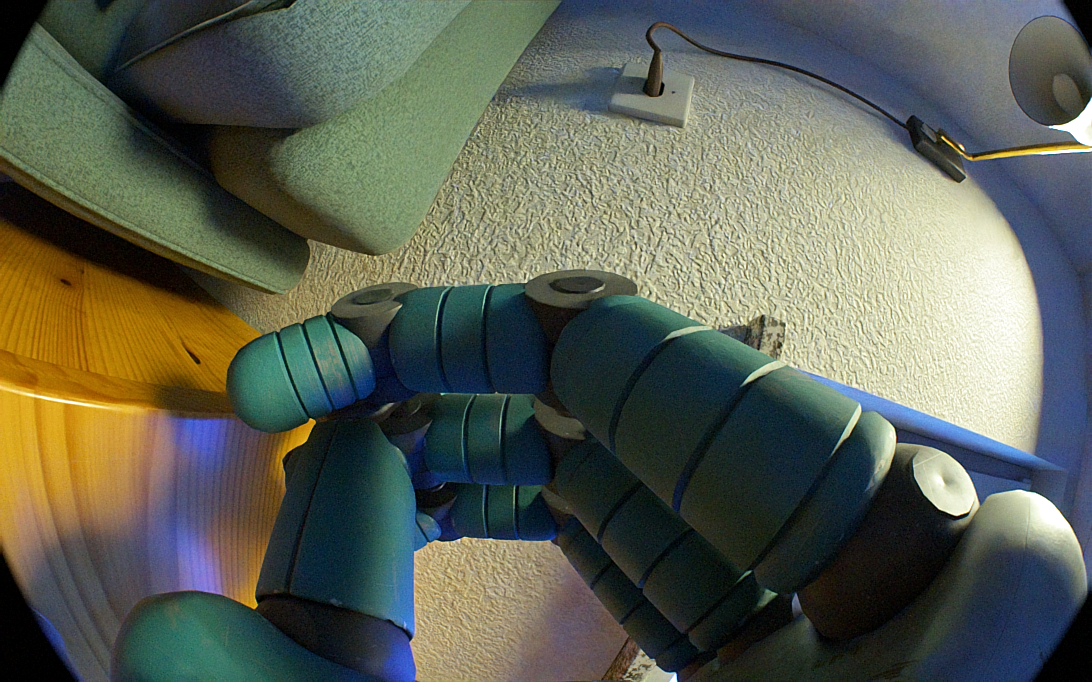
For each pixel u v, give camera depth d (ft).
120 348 0.242
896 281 0.777
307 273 1.057
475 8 0.604
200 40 0.169
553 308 0.234
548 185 0.993
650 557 0.192
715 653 0.176
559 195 0.980
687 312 0.858
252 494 0.373
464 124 0.796
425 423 0.303
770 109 0.972
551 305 0.235
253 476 0.377
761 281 0.848
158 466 0.204
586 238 0.938
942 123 0.863
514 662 0.683
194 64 0.198
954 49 0.494
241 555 0.332
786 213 0.880
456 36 0.603
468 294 0.261
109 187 0.219
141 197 0.306
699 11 1.152
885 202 0.837
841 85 0.972
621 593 0.255
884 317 0.763
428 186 0.760
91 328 0.197
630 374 0.178
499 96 1.116
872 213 0.837
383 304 0.257
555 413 0.312
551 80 1.105
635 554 0.201
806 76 0.998
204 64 0.203
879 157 0.876
